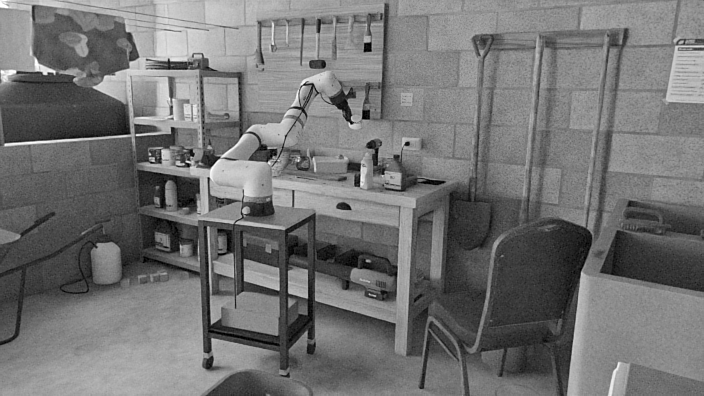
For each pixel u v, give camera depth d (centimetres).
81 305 329.1
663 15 235.5
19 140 360.5
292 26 339.9
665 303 135.0
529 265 187.1
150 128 438.1
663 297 135.0
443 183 290.6
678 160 241.7
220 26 353.8
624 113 249.9
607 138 255.6
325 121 342.4
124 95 448.8
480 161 291.4
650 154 247.1
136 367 258.7
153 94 428.8
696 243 179.9
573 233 186.9
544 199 276.4
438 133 301.7
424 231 317.3
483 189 293.0
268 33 351.3
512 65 273.4
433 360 270.2
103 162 376.9
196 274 385.6
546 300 196.7
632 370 112.5
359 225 342.0
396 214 263.1
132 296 344.1
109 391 238.5
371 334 297.1
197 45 392.6
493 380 253.1
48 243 350.4
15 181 327.8
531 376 257.4
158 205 398.5
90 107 381.1
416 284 308.7
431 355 275.2
